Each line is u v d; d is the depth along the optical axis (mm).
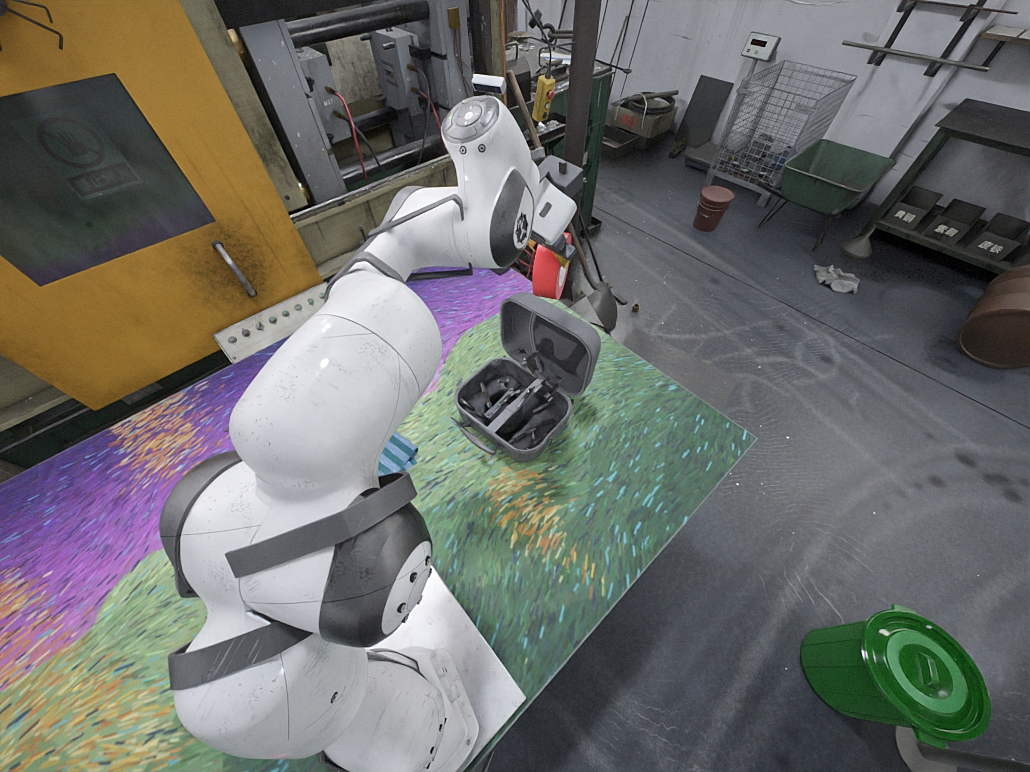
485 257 467
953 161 2951
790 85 3366
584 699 1470
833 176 3114
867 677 1211
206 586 287
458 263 495
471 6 1501
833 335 2522
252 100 1236
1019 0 2401
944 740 1104
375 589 260
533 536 947
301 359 267
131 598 886
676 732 1409
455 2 1612
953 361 2375
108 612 870
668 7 3760
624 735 1408
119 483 1052
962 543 1764
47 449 1454
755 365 2391
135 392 1537
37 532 979
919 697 1140
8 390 1280
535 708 1457
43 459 1465
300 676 292
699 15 3615
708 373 2356
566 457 1068
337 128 1784
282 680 280
